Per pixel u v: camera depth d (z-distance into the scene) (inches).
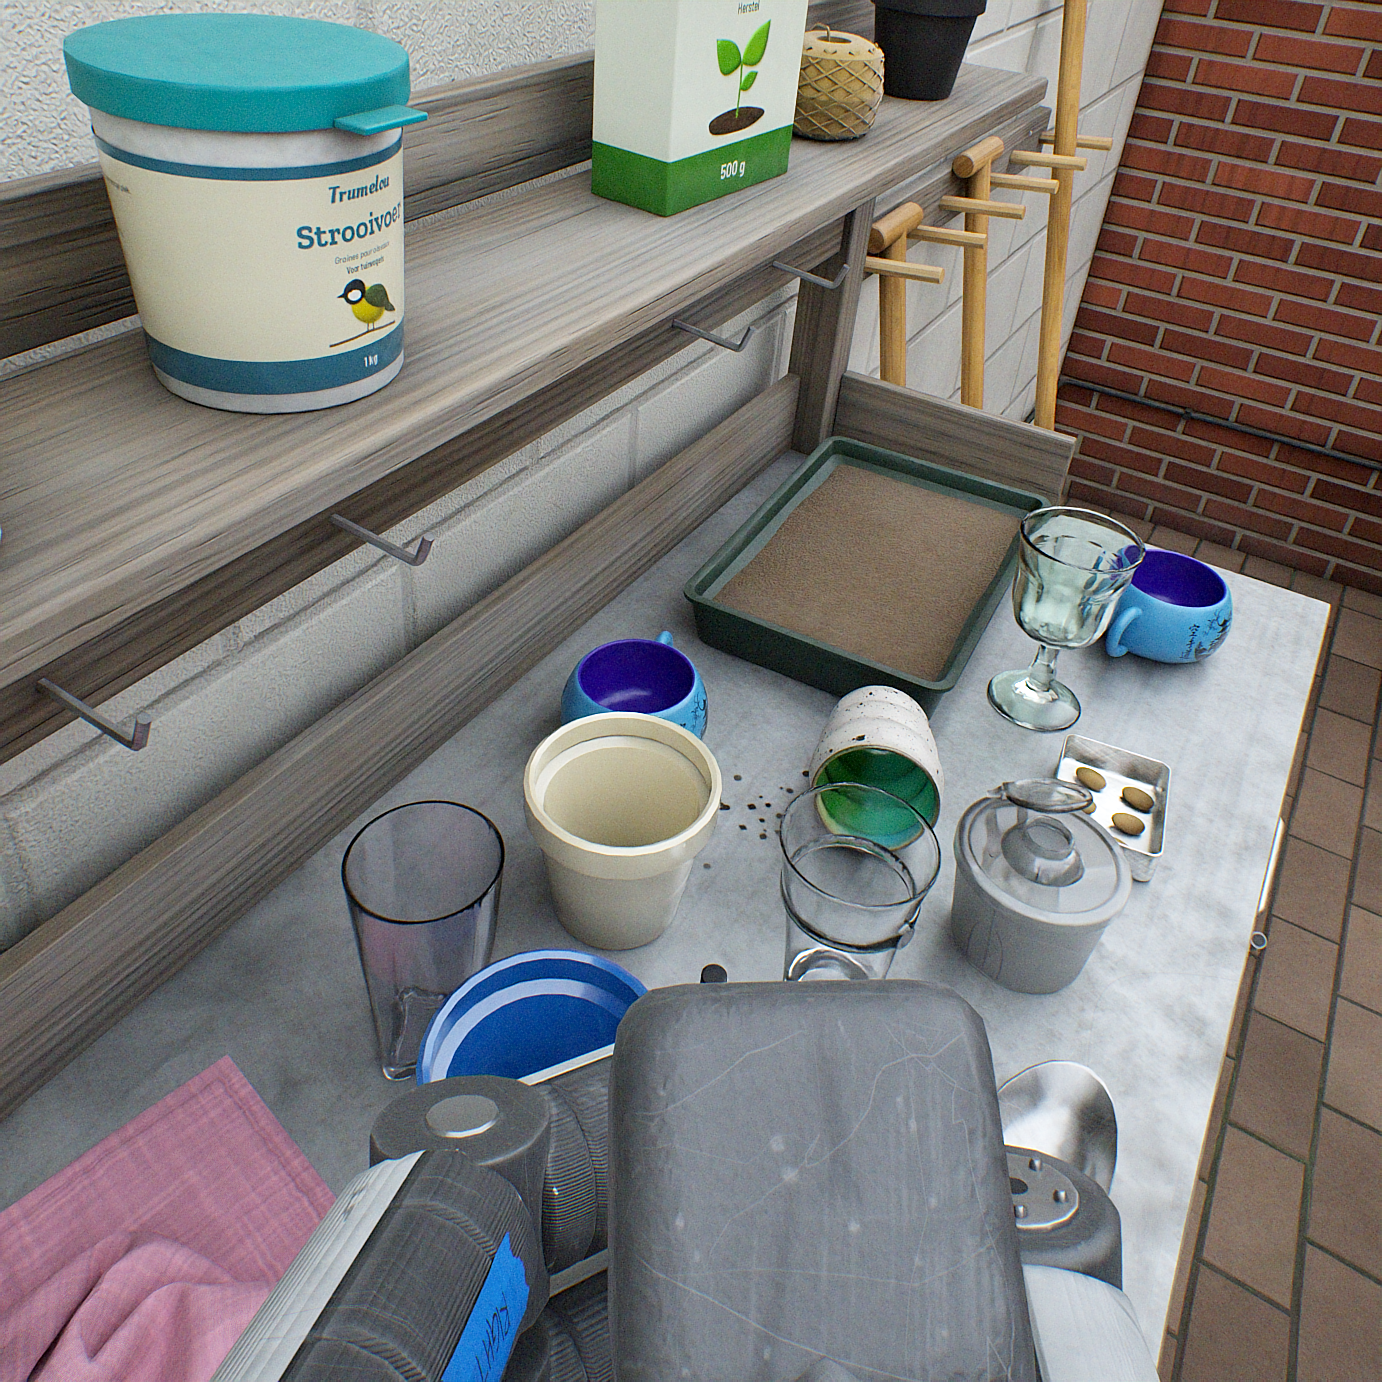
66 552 14.30
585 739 30.38
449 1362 4.85
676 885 28.68
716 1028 2.18
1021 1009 29.12
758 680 38.48
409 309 21.10
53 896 26.82
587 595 39.58
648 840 31.52
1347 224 97.48
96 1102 25.46
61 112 20.99
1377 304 98.88
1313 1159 63.44
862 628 38.99
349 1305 4.84
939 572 42.20
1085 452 116.67
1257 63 95.80
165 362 17.36
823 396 49.88
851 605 40.04
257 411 17.39
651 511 41.70
